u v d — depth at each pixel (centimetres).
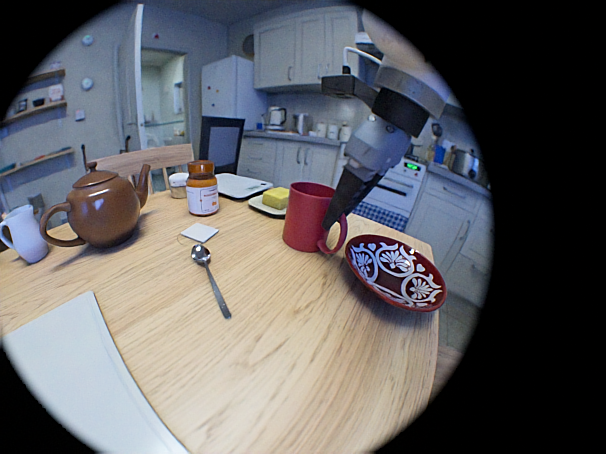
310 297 21.4
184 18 138.2
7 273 20.5
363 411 9.6
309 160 139.5
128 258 27.4
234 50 192.0
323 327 17.7
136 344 15.7
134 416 9.5
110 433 7.7
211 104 185.0
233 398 12.1
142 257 27.8
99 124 146.0
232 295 21.9
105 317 17.9
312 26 99.8
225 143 126.5
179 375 13.6
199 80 197.4
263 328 18.0
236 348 16.1
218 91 170.0
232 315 19.5
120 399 10.5
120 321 17.7
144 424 9.1
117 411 9.5
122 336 16.2
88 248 29.2
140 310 19.3
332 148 122.2
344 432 8.5
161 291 22.1
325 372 13.5
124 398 10.6
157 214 41.3
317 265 26.6
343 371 13.3
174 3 111.3
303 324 18.2
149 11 109.5
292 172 156.0
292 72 135.7
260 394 12.3
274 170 168.6
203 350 15.9
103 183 25.0
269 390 12.6
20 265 23.1
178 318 18.9
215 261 27.4
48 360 11.3
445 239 81.5
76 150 140.4
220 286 23.2
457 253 75.4
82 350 13.5
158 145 392.8
